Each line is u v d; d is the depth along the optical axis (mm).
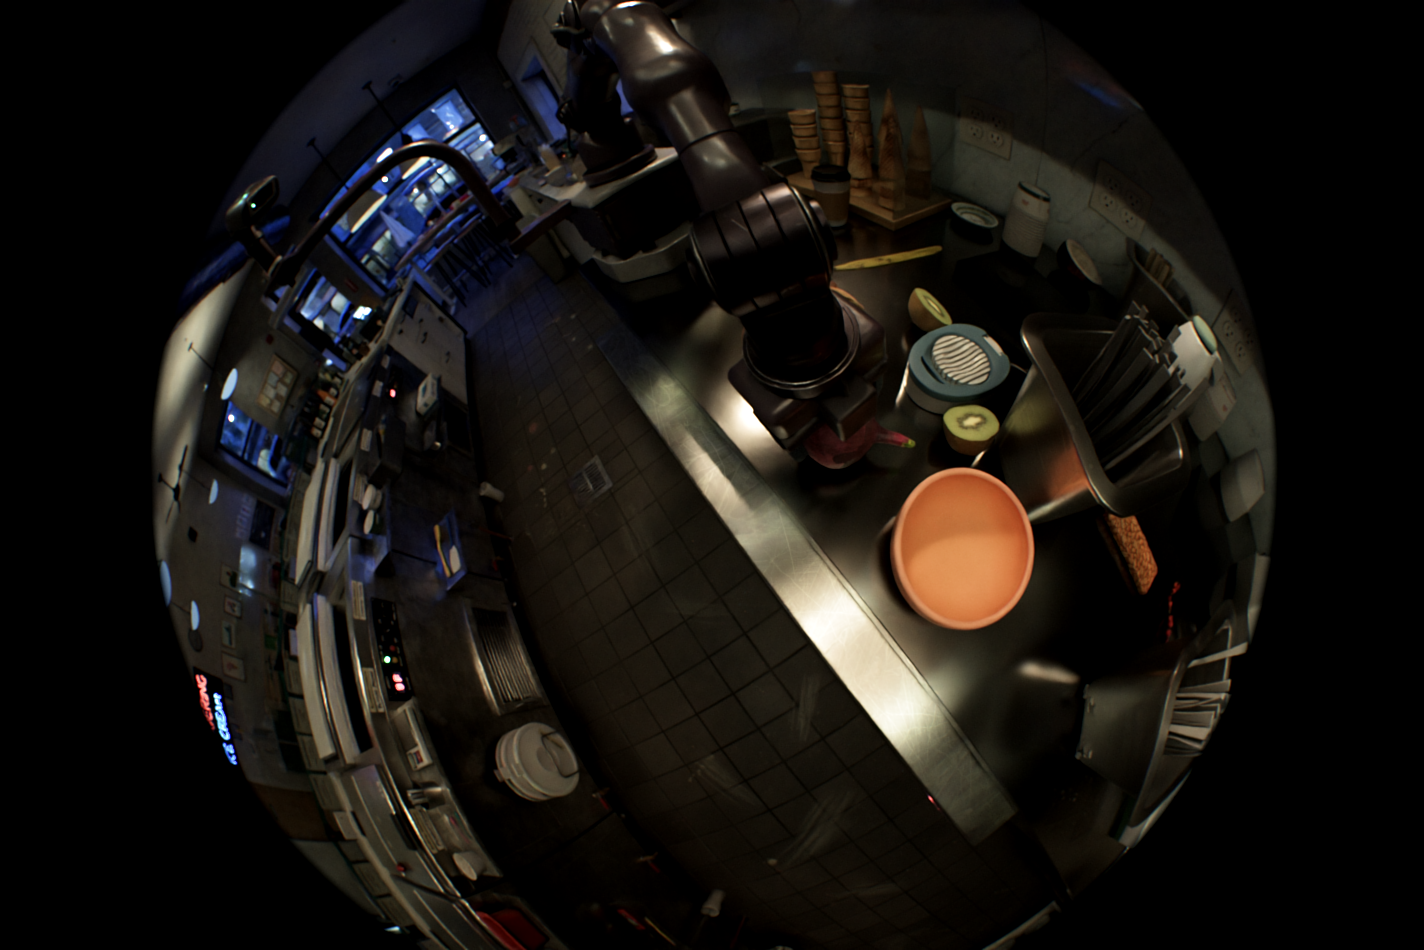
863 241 443
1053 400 141
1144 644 122
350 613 525
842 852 639
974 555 236
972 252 383
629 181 391
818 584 332
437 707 609
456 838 304
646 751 997
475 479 1594
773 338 150
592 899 384
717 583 1205
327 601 611
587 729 1077
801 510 311
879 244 432
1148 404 87
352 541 656
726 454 420
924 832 582
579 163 938
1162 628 111
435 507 1167
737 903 586
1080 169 162
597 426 1660
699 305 463
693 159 104
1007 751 158
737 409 373
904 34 182
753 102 646
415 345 1616
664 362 433
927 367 296
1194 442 140
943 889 366
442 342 2025
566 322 2165
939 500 254
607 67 168
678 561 1276
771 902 564
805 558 347
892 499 291
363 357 1353
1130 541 168
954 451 289
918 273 389
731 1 278
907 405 321
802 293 124
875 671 280
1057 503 171
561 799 699
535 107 2143
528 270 2914
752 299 123
